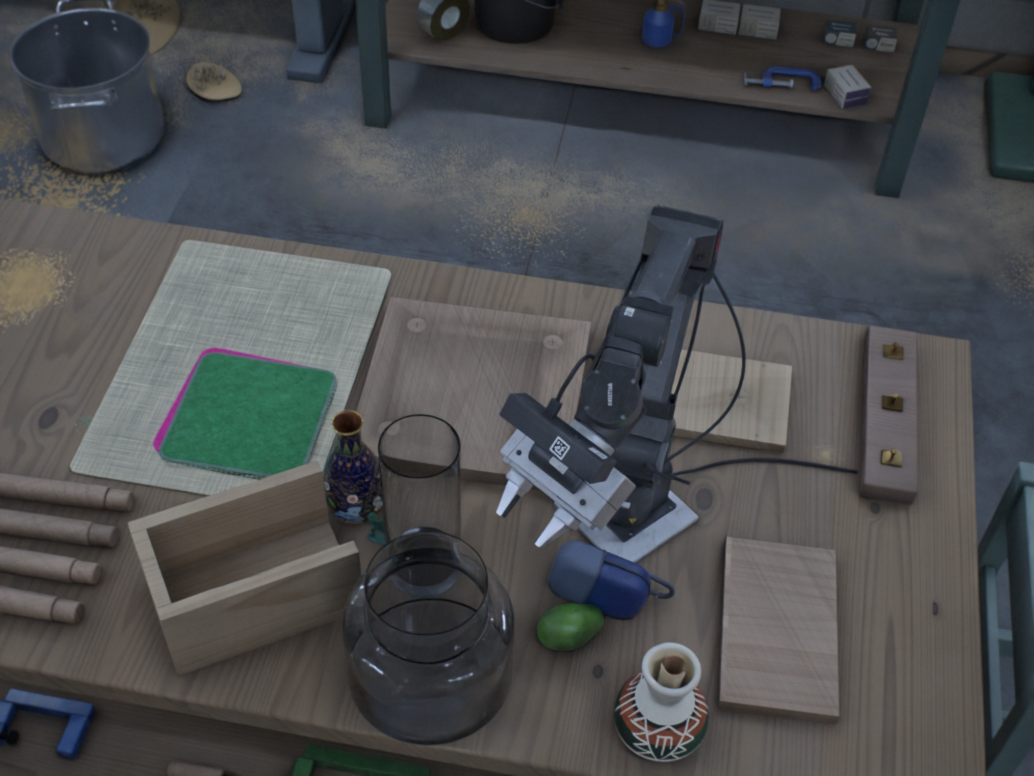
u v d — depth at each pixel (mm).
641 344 1413
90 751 2319
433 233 3448
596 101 3802
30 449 1913
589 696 1679
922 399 1996
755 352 2051
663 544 1825
